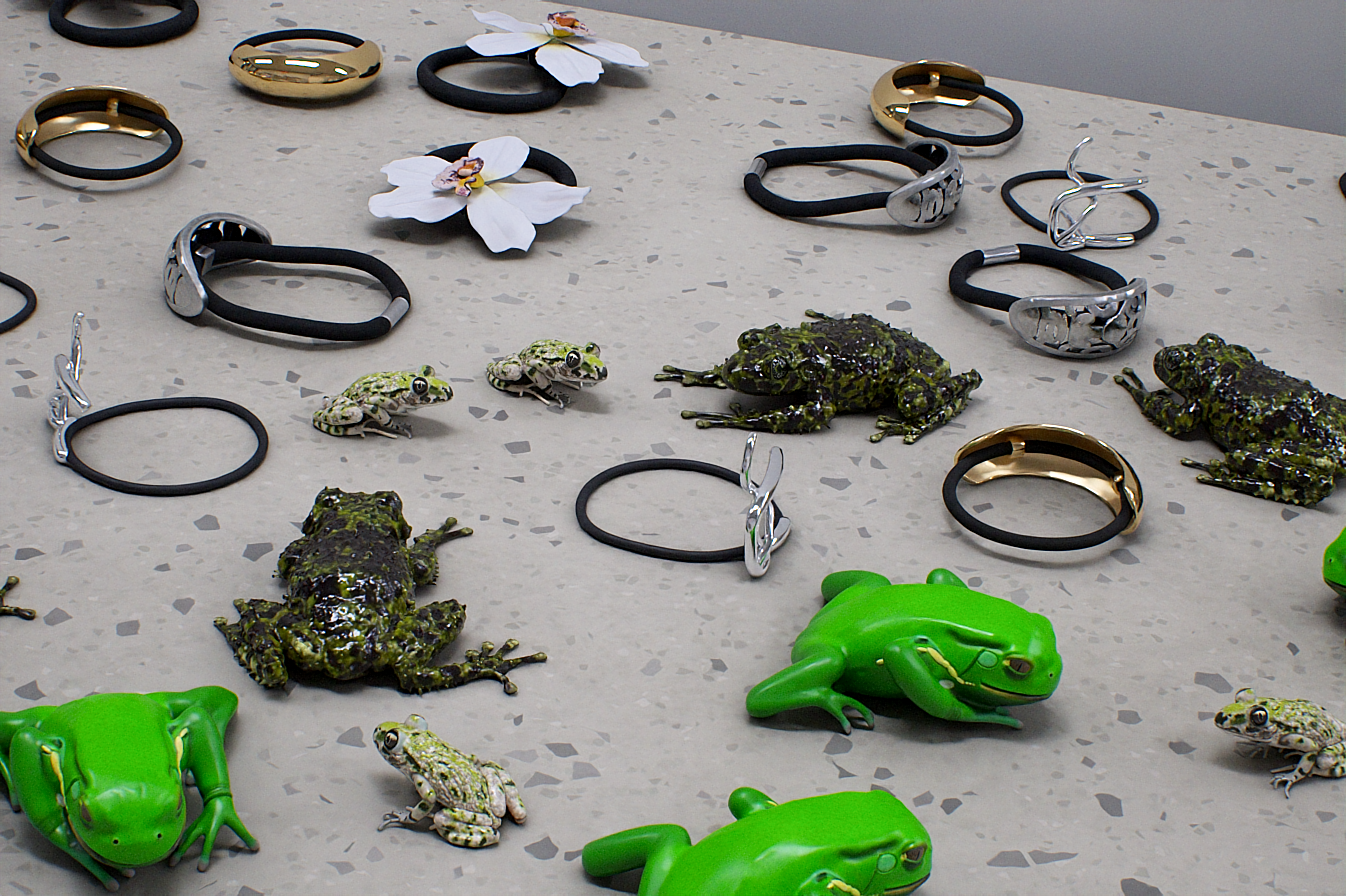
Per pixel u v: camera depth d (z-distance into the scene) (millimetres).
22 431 848
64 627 760
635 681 758
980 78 1115
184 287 911
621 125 1080
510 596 790
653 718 744
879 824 662
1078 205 1047
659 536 823
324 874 678
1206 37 1168
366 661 742
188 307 912
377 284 949
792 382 879
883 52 1209
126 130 1039
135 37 1109
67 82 1077
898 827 664
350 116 1069
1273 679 782
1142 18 1172
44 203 984
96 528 804
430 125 1067
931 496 855
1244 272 1008
